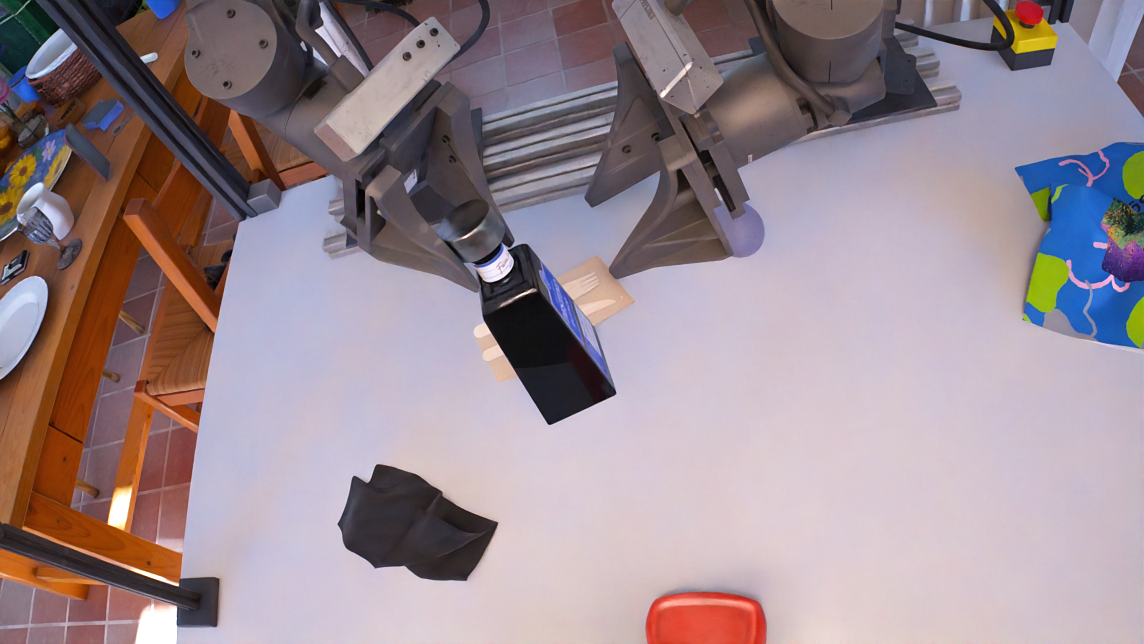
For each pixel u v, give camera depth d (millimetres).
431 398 798
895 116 815
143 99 829
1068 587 516
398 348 847
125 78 795
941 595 551
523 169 941
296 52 377
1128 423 567
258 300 959
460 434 764
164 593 673
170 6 1706
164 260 1003
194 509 806
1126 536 518
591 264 821
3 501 951
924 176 774
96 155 1318
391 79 354
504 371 783
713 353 734
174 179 1002
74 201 1345
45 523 1029
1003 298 672
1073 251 638
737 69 398
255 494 794
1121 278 635
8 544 495
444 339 835
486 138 979
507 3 2580
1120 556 511
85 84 1629
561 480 707
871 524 603
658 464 689
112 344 2227
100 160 1328
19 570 1509
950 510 586
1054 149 742
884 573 577
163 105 856
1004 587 536
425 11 2714
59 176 1346
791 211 798
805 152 837
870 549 592
